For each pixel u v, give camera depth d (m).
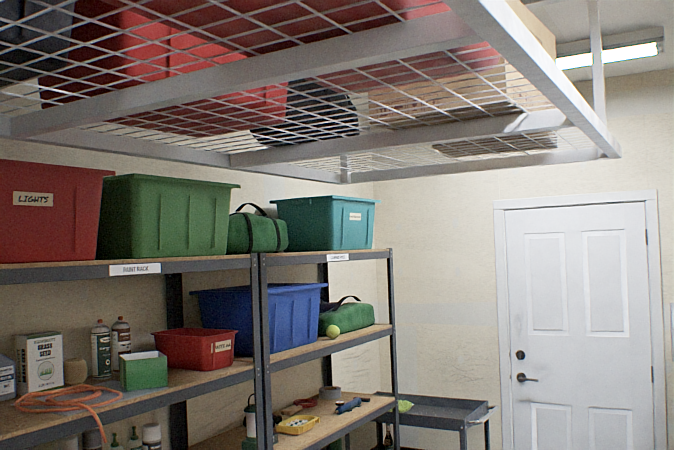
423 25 0.904
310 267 3.586
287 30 0.962
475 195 3.960
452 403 3.851
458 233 4.015
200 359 2.235
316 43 0.997
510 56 0.969
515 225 3.831
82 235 1.792
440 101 1.599
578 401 3.628
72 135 1.573
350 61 0.969
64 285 2.181
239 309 2.531
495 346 3.883
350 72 1.218
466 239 3.987
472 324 3.960
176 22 0.882
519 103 1.514
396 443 3.417
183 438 2.575
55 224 1.713
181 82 1.146
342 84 1.282
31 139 1.476
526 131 1.635
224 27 0.943
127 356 2.057
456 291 4.017
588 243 3.614
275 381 3.238
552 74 1.126
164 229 2.073
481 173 3.941
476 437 3.936
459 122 1.716
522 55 0.965
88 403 1.777
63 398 1.847
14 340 2.003
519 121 1.624
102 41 1.250
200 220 2.223
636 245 3.480
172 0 0.826
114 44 1.230
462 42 0.894
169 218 2.092
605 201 3.553
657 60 3.236
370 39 0.948
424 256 4.132
